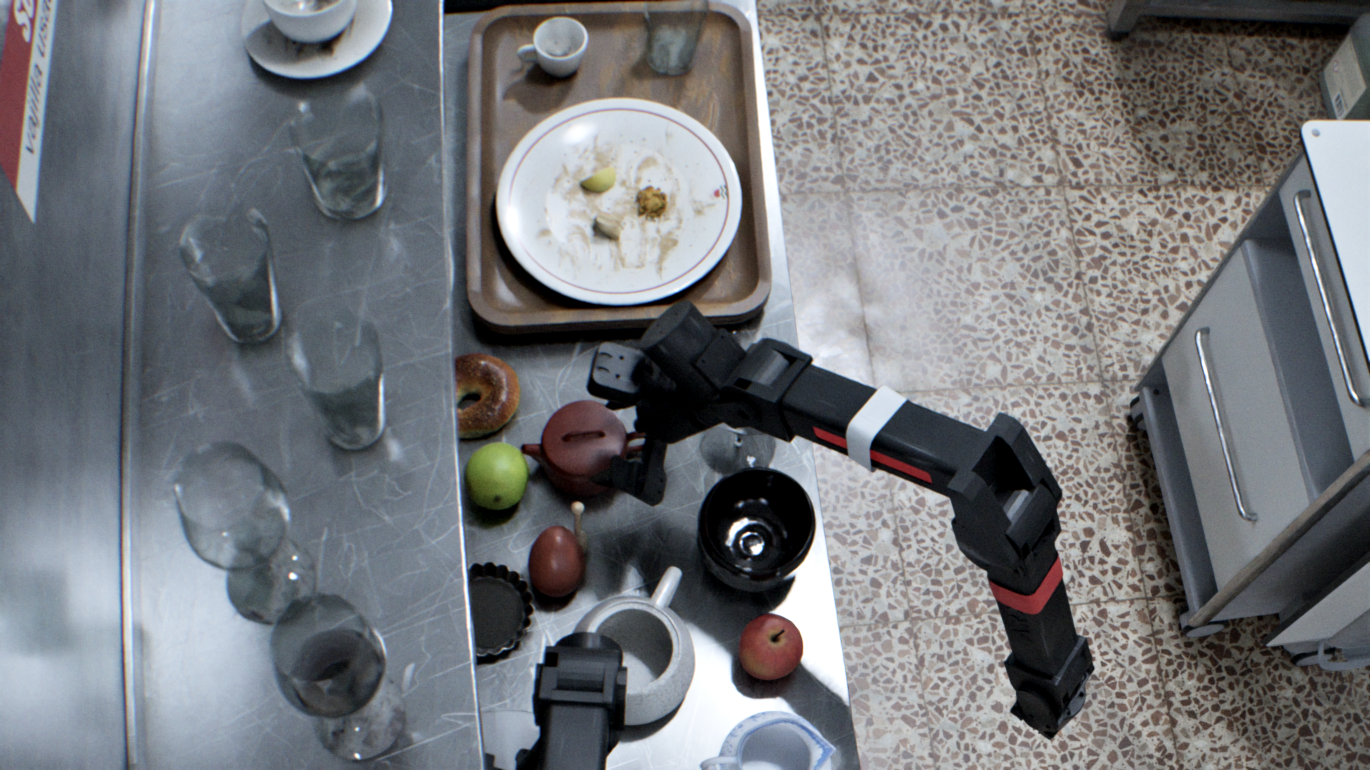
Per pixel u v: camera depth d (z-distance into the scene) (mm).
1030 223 2901
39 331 902
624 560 1683
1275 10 3028
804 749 1682
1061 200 2929
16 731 821
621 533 1689
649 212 1742
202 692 1108
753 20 1870
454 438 1200
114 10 1077
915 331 2792
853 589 2659
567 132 1730
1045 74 2987
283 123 1217
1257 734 2788
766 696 1692
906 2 2947
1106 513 2807
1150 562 2808
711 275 1759
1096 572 2778
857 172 2834
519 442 1681
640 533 1694
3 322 831
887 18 2927
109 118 1073
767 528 1713
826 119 2843
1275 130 3096
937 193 2866
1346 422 2102
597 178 1722
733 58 1822
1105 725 2720
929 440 1374
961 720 2657
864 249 2803
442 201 1239
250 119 1210
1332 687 2846
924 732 2636
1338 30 3203
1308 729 2816
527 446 1633
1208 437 2526
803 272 2762
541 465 1682
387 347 1201
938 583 2699
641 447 1702
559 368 1710
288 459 1162
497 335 1700
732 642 1695
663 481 1552
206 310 1168
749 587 1665
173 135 1189
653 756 1647
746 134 1791
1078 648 1629
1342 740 2828
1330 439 2251
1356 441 2086
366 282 1208
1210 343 2462
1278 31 3160
